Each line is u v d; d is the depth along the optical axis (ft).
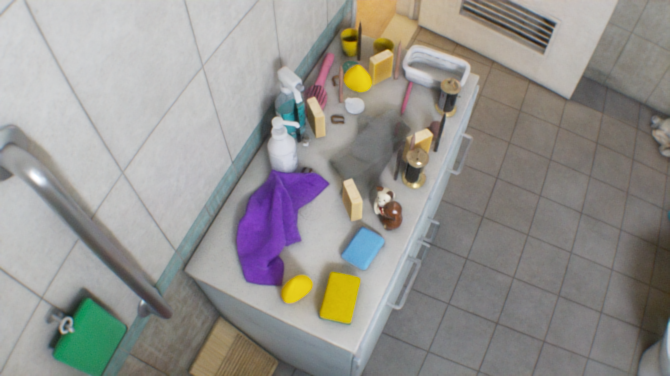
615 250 6.759
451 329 6.264
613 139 7.666
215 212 4.139
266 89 4.137
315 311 3.794
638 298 6.408
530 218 6.996
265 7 3.533
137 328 3.532
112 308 3.117
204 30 2.949
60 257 2.442
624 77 7.844
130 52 2.399
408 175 4.191
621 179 7.315
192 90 3.109
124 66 2.401
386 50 4.608
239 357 5.402
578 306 6.380
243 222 4.023
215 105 3.462
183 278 4.011
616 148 7.585
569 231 6.902
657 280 6.527
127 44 2.350
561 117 7.840
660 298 6.396
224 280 3.895
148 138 2.861
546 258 6.712
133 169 2.832
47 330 2.497
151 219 3.228
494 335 6.220
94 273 2.799
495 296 6.466
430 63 4.883
